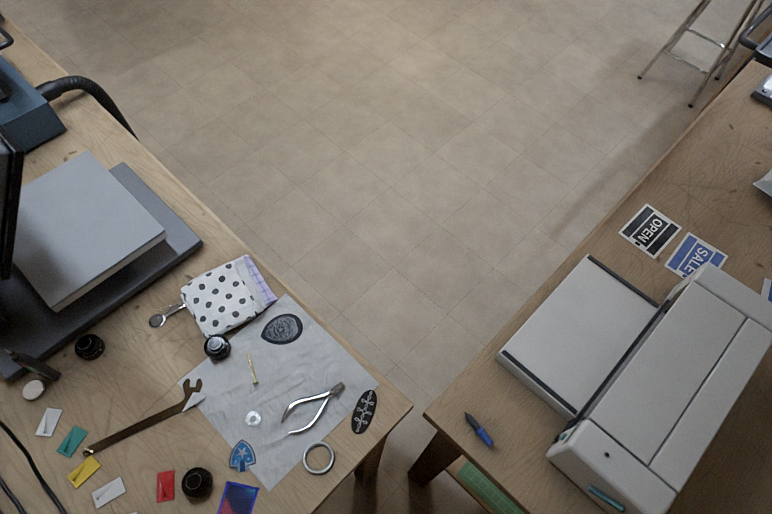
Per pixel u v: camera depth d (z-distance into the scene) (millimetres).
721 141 1386
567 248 2257
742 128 1413
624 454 840
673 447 848
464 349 2005
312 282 2129
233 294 1073
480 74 2805
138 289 1082
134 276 1082
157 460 934
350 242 2233
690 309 980
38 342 1002
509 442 972
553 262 2219
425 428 1849
